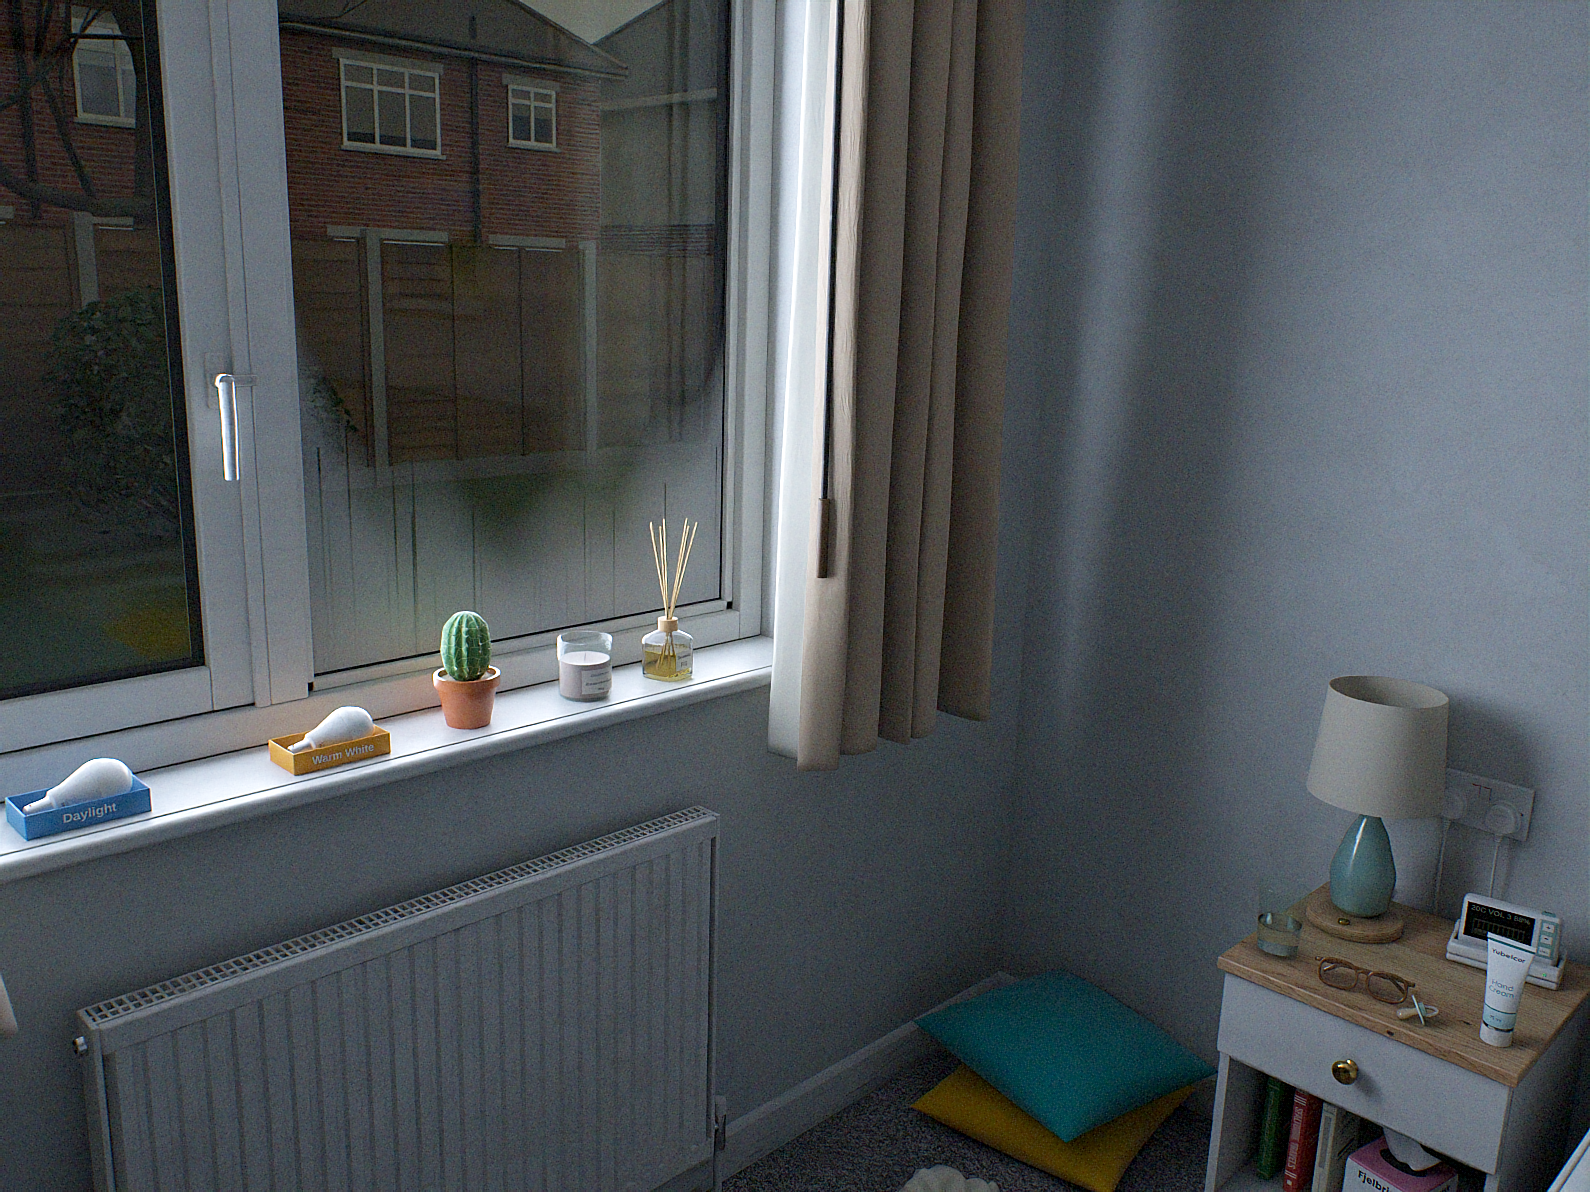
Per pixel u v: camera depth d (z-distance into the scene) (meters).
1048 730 2.665
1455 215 1.994
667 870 1.966
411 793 1.720
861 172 1.834
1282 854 2.340
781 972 2.323
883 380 1.976
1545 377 1.938
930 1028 2.447
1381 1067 1.833
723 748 2.117
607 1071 1.949
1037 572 2.630
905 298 2.012
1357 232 2.099
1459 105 1.969
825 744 2.024
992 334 2.130
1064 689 2.623
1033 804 2.718
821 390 1.927
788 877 2.290
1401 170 2.039
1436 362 2.042
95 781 1.462
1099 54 2.376
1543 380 1.940
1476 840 2.099
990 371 2.145
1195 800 2.448
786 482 2.007
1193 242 2.298
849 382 1.903
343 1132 1.650
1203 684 2.404
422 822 1.740
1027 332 2.497
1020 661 2.684
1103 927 2.636
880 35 1.850
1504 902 1.962
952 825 2.617
